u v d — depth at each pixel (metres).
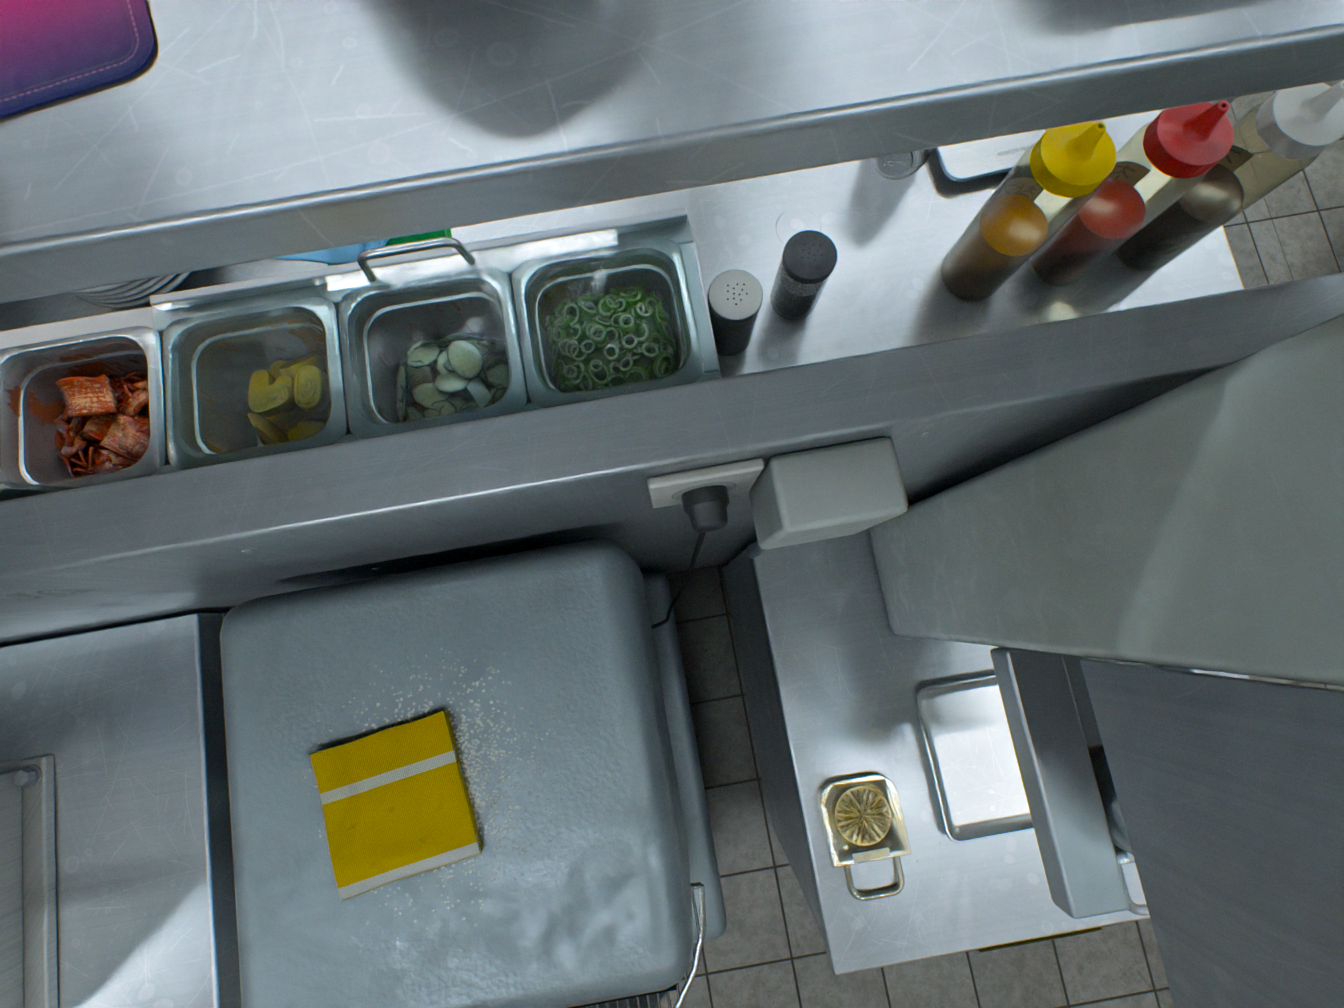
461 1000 0.456
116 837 0.605
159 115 0.215
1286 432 0.274
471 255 0.558
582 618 0.498
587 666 0.492
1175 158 0.499
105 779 0.614
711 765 1.418
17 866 0.586
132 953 0.589
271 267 0.697
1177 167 0.505
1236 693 0.321
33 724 0.623
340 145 0.212
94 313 0.692
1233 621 0.316
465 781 0.479
